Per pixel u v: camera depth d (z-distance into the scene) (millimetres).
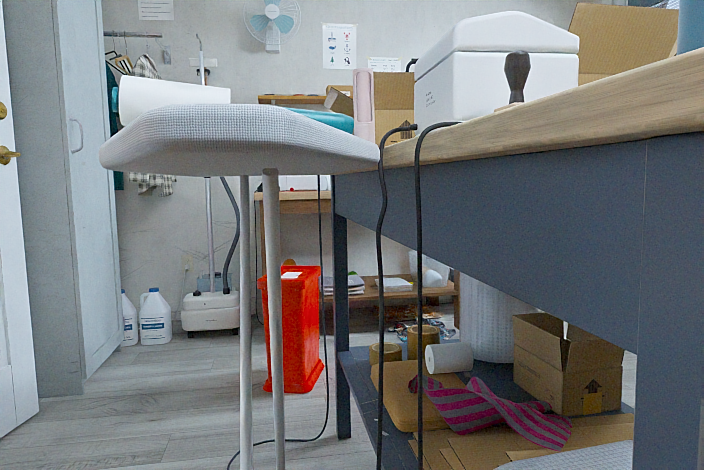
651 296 252
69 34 1986
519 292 405
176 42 2974
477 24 576
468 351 1299
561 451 908
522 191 394
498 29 580
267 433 1680
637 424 266
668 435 245
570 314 336
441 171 578
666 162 240
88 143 2151
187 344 2627
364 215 1067
